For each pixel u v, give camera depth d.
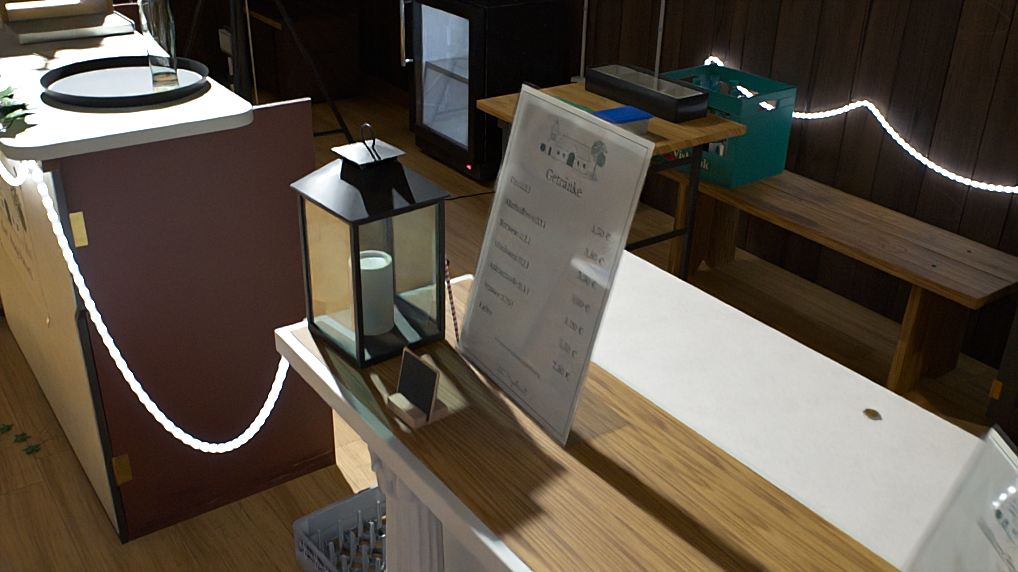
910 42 3.261
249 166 2.254
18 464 2.718
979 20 3.054
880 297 3.611
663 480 1.258
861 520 1.210
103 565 2.378
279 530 2.505
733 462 1.295
